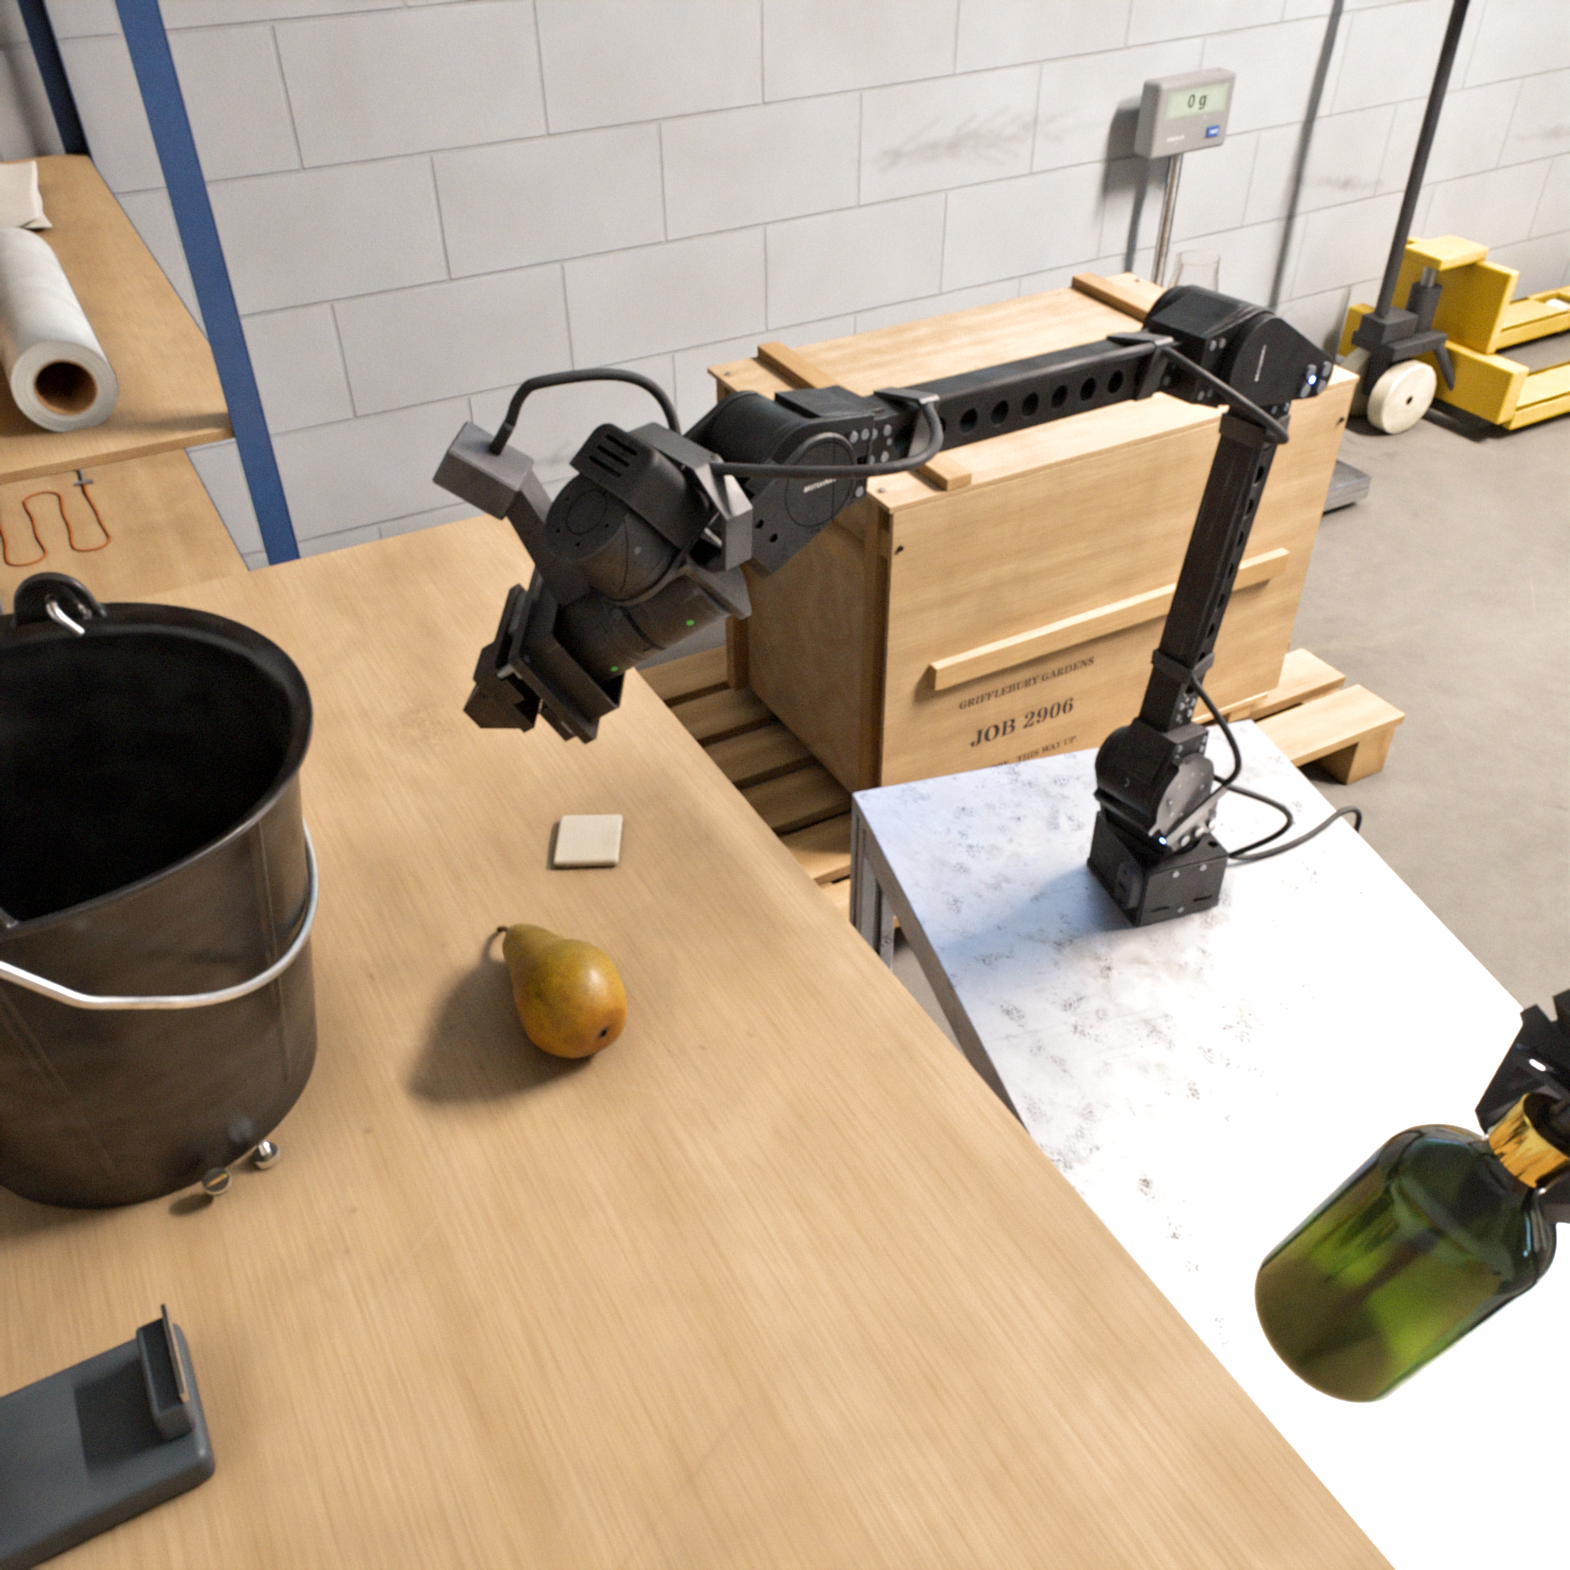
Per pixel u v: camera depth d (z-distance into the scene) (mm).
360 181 2555
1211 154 3449
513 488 761
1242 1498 732
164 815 971
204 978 784
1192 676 1188
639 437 762
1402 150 3747
